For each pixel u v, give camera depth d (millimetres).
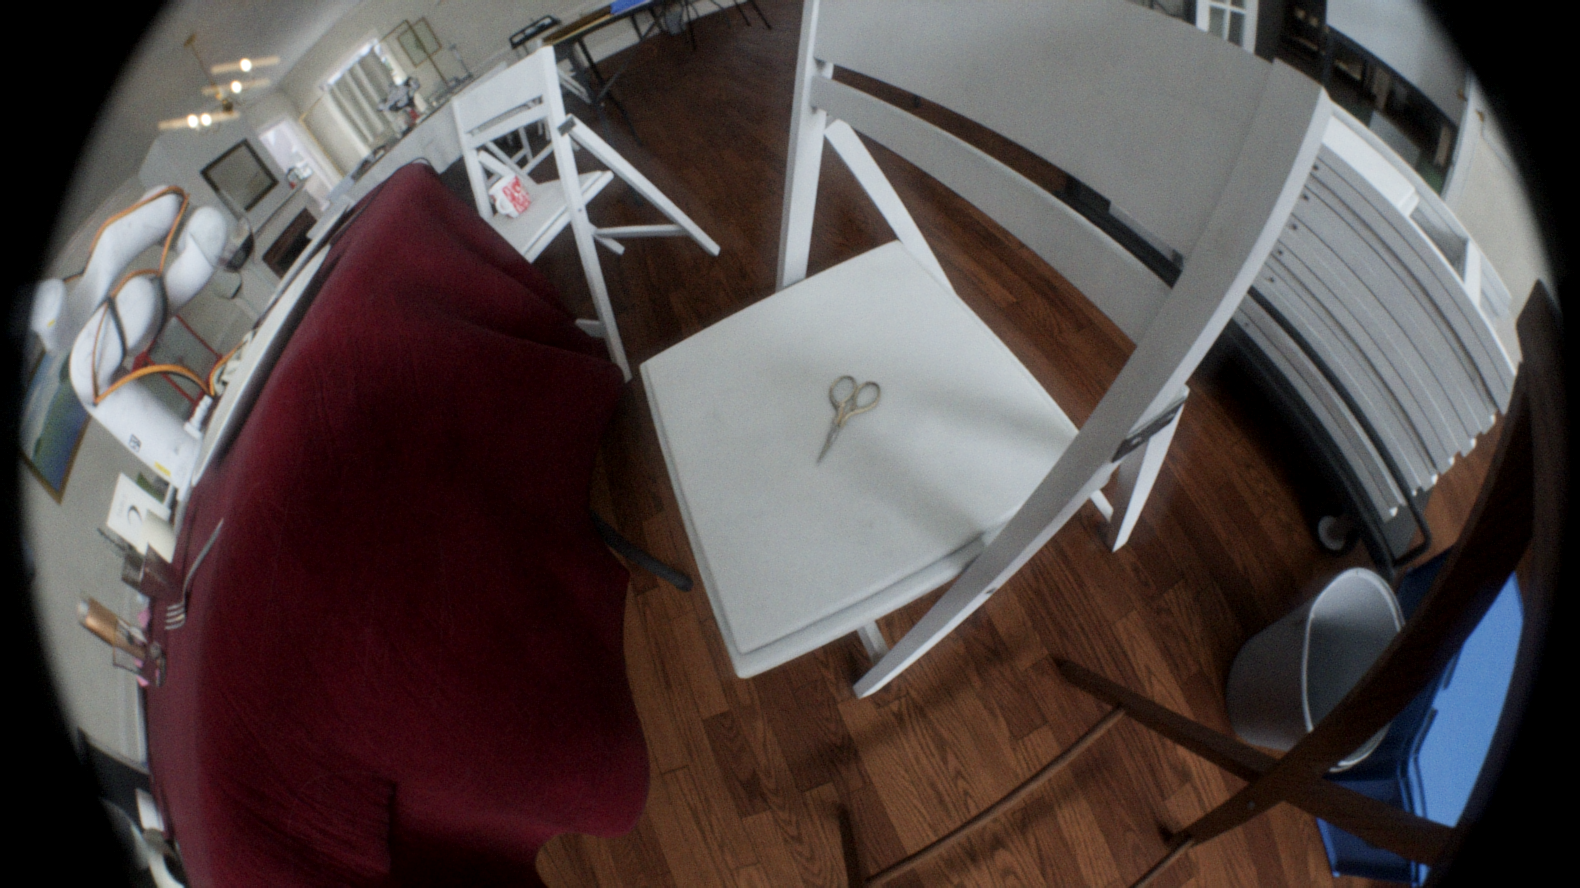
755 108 1984
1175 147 132
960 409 423
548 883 632
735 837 643
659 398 522
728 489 444
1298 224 391
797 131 427
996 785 595
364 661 184
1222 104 101
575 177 862
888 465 415
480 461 353
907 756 656
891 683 721
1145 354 181
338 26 2303
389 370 258
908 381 451
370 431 236
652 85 2857
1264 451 689
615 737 347
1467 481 348
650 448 1077
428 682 217
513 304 450
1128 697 471
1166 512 714
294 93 2577
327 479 192
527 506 403
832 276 548
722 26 3747
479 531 317
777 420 467
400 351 267
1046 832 531
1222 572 628
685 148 1913
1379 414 353
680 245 1465
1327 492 594
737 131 1868
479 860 258
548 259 1717
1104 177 172
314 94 2832
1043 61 170
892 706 702
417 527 255
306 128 2961
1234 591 605
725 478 450
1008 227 244
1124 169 160
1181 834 379
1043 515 272
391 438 254
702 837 652
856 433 438
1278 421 702
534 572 366
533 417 434
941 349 459
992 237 1142
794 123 427
